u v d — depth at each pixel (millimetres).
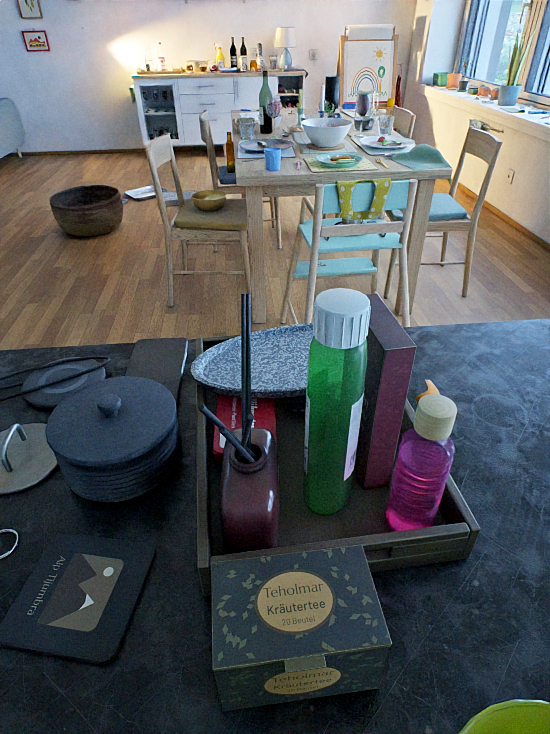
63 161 5350
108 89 5283
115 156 5519
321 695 318
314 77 5390
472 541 385
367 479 441
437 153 2068
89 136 5542
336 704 317
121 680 330
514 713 312
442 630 354
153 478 449
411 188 1694
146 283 2840
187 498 455
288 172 1989
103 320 2494
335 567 325
